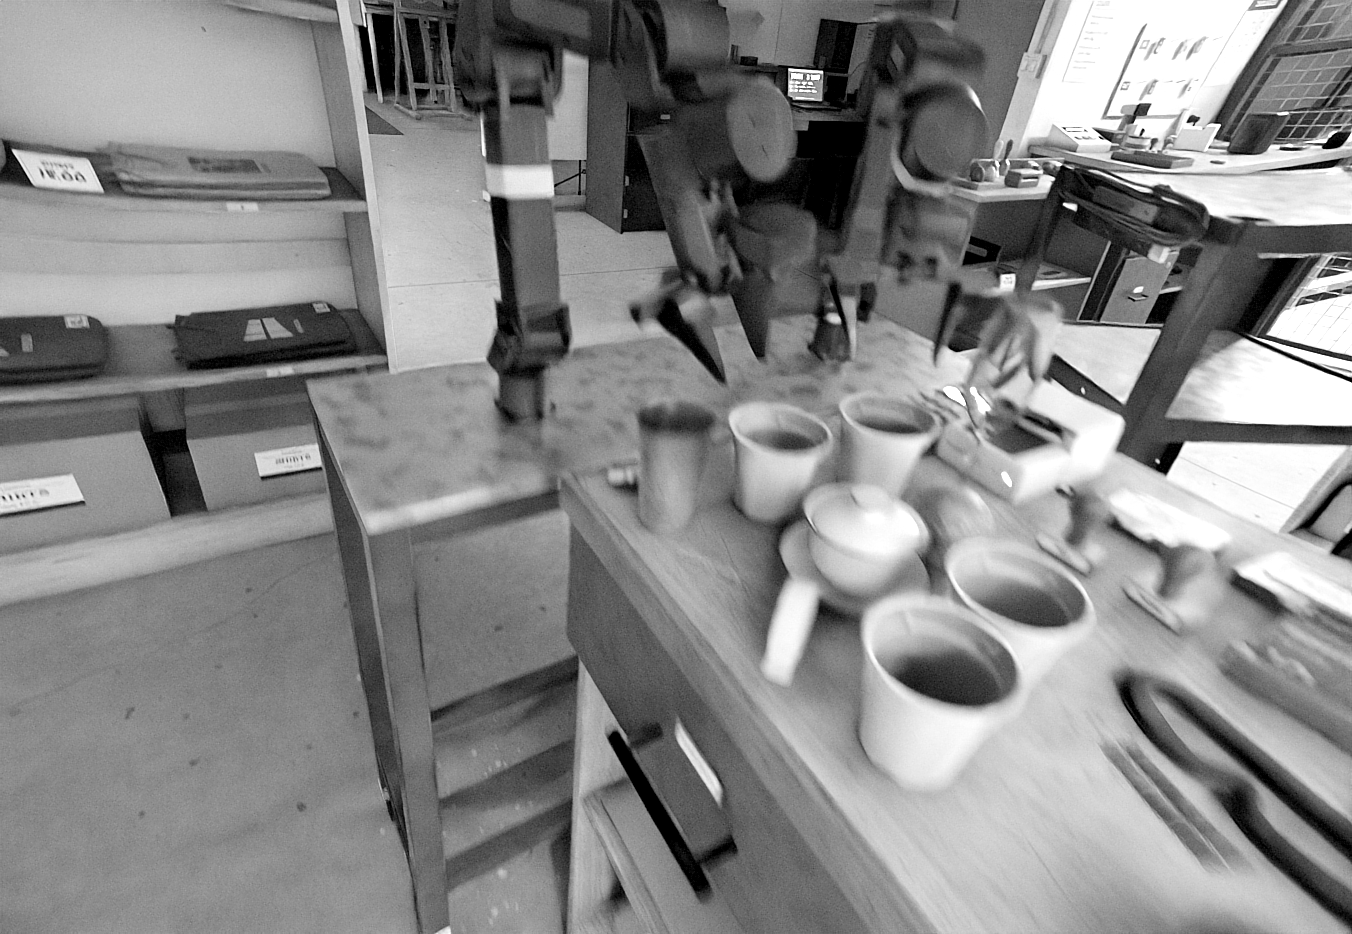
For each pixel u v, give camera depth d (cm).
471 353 298.2
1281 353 193.0
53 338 160.0
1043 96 327.0
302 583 179.4
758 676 52.2
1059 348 181.9
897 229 68.8
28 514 159.6
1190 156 341.9
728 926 84.2
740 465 66.4
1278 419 157.5
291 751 142.0
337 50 149.7
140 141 162.6
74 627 163.5
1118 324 200.8
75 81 155.7
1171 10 342.5
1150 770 49.3
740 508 69.6
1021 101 330.9
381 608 74.8
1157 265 331.4
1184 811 47.3
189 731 144.2
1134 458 154.1
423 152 608.4
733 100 47.6
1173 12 343.8
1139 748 50.6
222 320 176.9
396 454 78.5
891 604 47.6
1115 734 51.5
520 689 133.6
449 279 367.1
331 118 171.9
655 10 50.4
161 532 171.8
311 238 186.4
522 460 80.0
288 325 178.8
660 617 57.9
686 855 54.4
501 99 69.3
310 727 146.6
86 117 158.1
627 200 462.2
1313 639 54.3
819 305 108.1
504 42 68.7
